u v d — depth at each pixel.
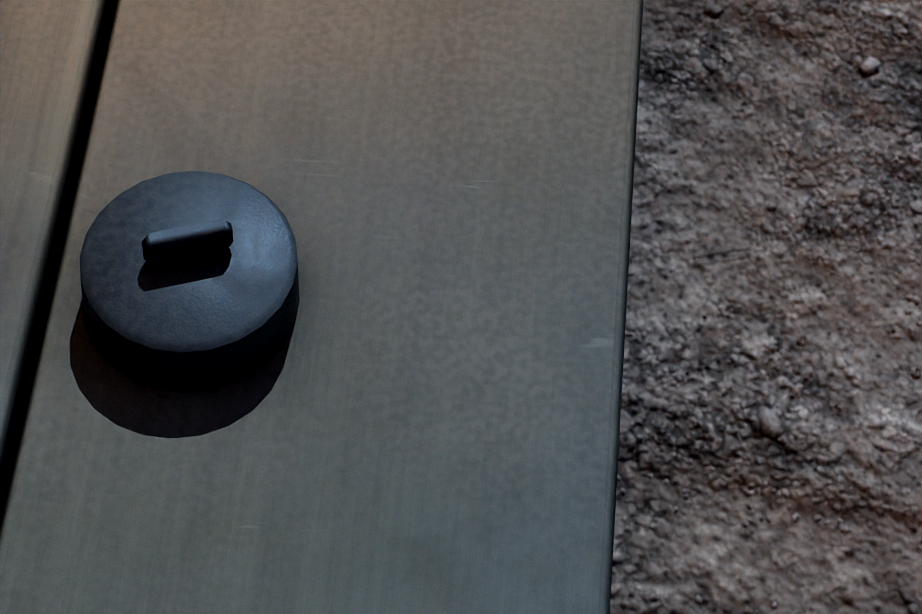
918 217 1.940
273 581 0.687
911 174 1.965
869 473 1.797
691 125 1.985
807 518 1.772
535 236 0.763
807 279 1.899
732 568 1.745
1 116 0.780
